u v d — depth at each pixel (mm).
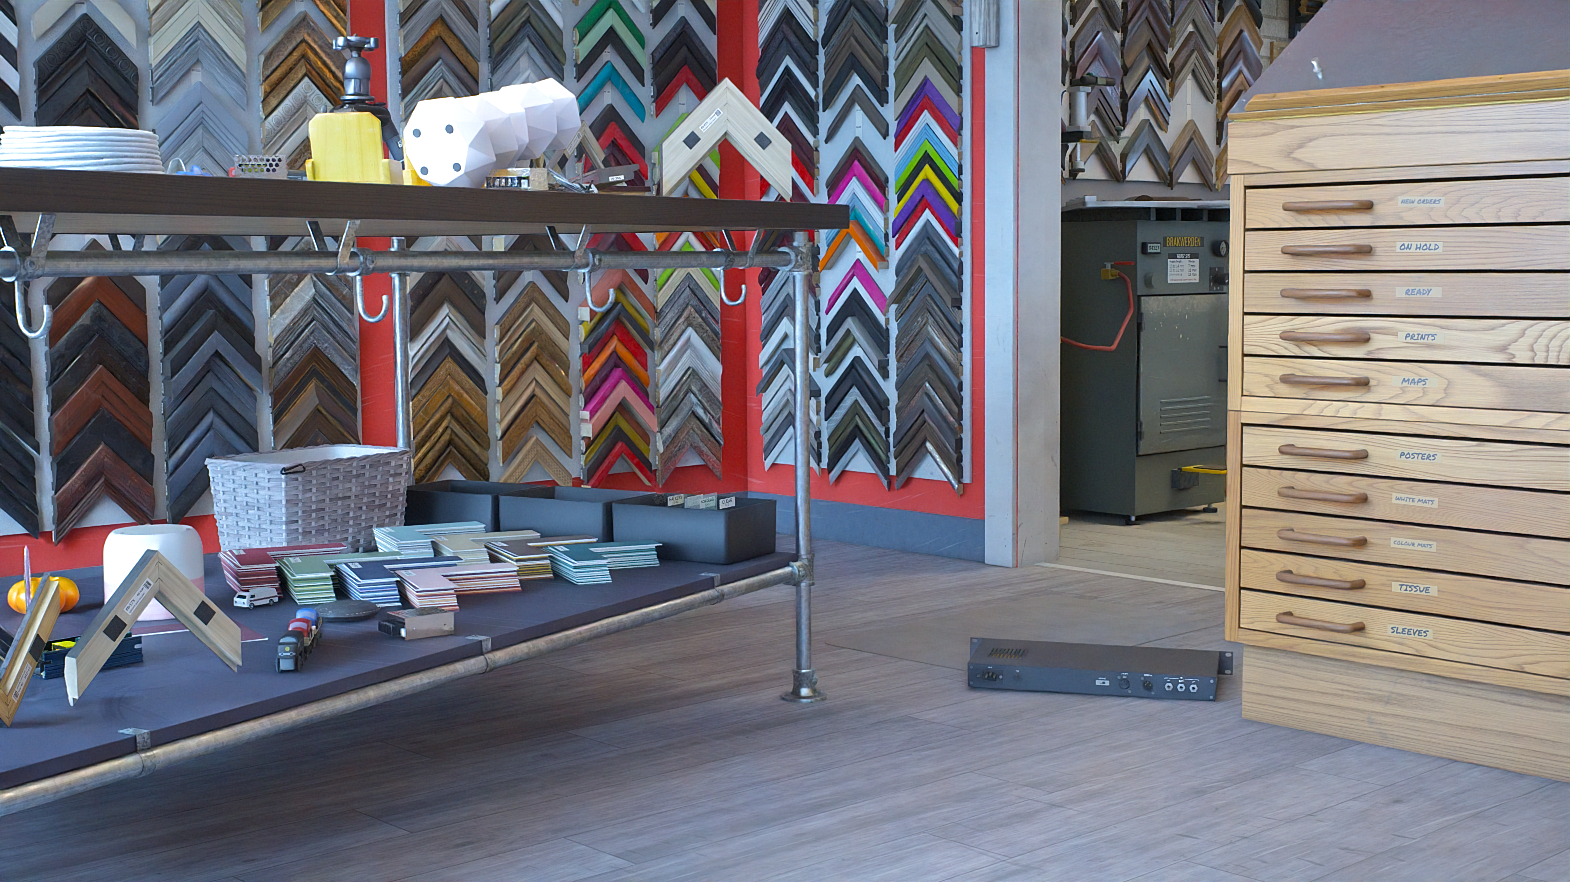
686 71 5228
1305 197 3009
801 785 2815
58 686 2324
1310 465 3035
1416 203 2871
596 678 3551
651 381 5237
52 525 4143
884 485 5079
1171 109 6741
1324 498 2972
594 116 5053
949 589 4477
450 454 4796
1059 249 4826
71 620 2758
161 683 2336
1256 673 3174
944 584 4546
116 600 2252
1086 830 2581
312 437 4524
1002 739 3074
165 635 2640
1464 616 2858
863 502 5172
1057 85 4775
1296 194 3020
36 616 2181
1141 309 5444
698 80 5263
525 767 2929
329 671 2397
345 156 2382
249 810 2710
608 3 5030
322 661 2458
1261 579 3114
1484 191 2791
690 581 3048
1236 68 6949
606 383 5098
